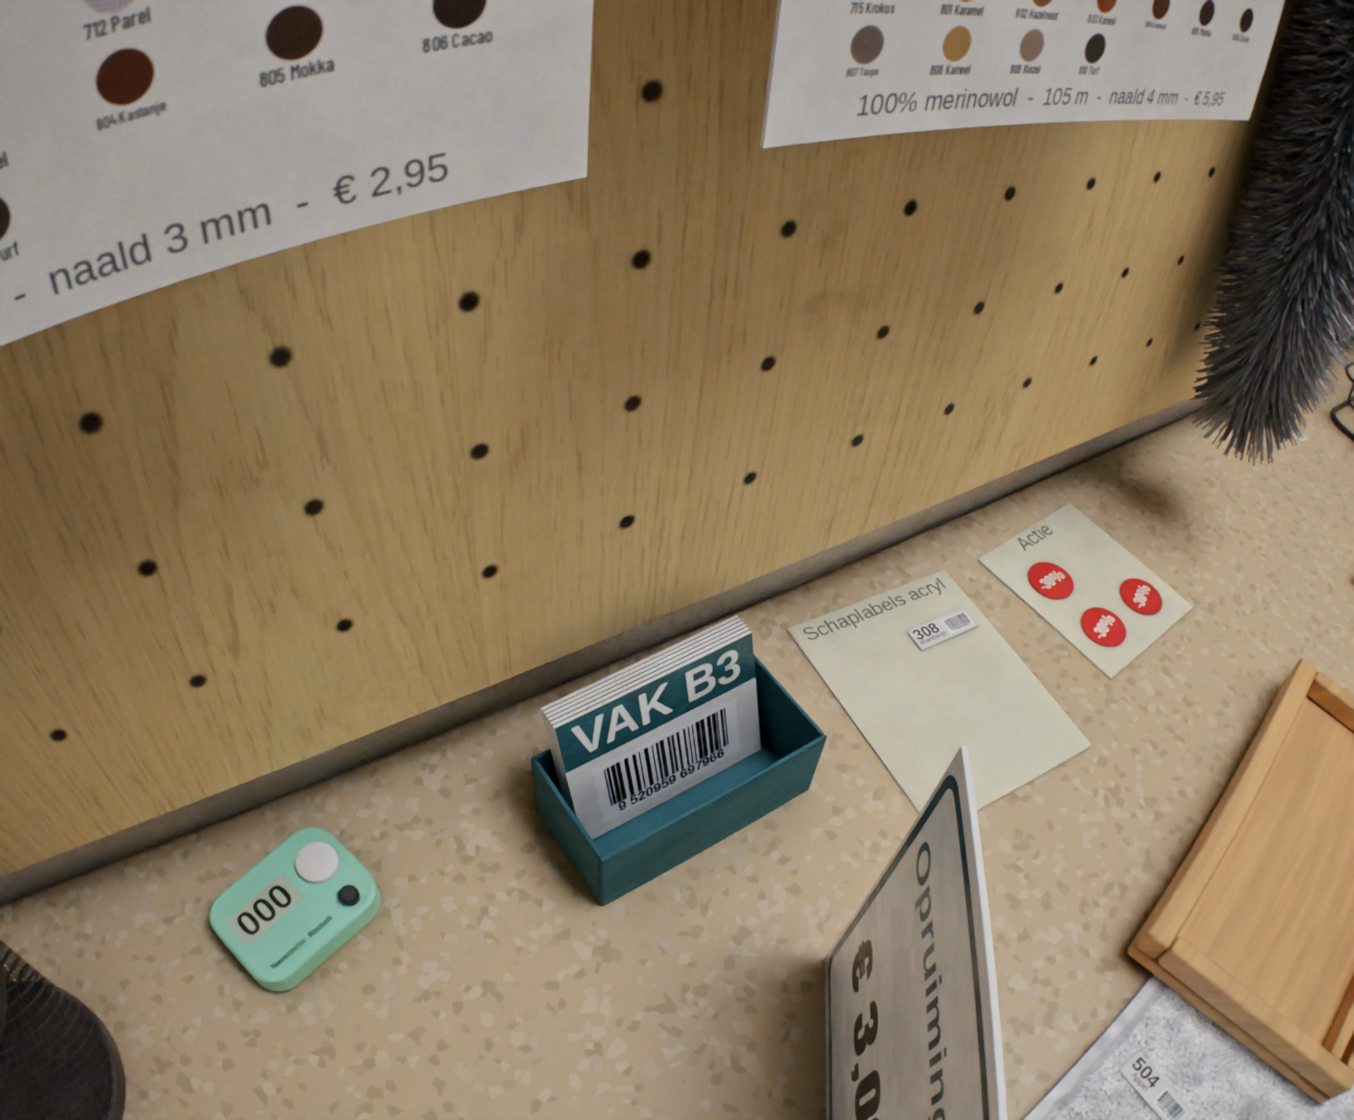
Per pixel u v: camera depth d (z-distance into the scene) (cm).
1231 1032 31.6
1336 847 37.0
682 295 27.8
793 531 39.3
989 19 19.2
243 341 21.3
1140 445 58.4
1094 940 35.4
